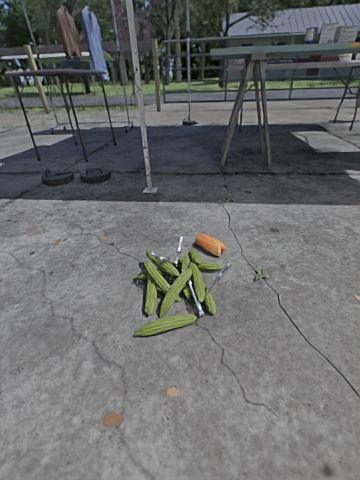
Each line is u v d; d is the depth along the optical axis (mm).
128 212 1419
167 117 4849
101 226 1292
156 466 485
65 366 662
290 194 1563
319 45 1579
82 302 851
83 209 1470
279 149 2509
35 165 2289
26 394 605
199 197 1566
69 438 528
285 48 1608
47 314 812
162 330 722
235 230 1218
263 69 1693
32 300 866
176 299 832
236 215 1349
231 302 831
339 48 1575
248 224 1263
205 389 602
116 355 684
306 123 3768
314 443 508
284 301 828
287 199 1502
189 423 544
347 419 541
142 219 1343
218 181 1795
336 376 619
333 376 619
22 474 481
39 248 1138
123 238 1188
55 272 990
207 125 3890
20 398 598
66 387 616
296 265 982
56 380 631
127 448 510
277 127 3557
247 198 1531
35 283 939
